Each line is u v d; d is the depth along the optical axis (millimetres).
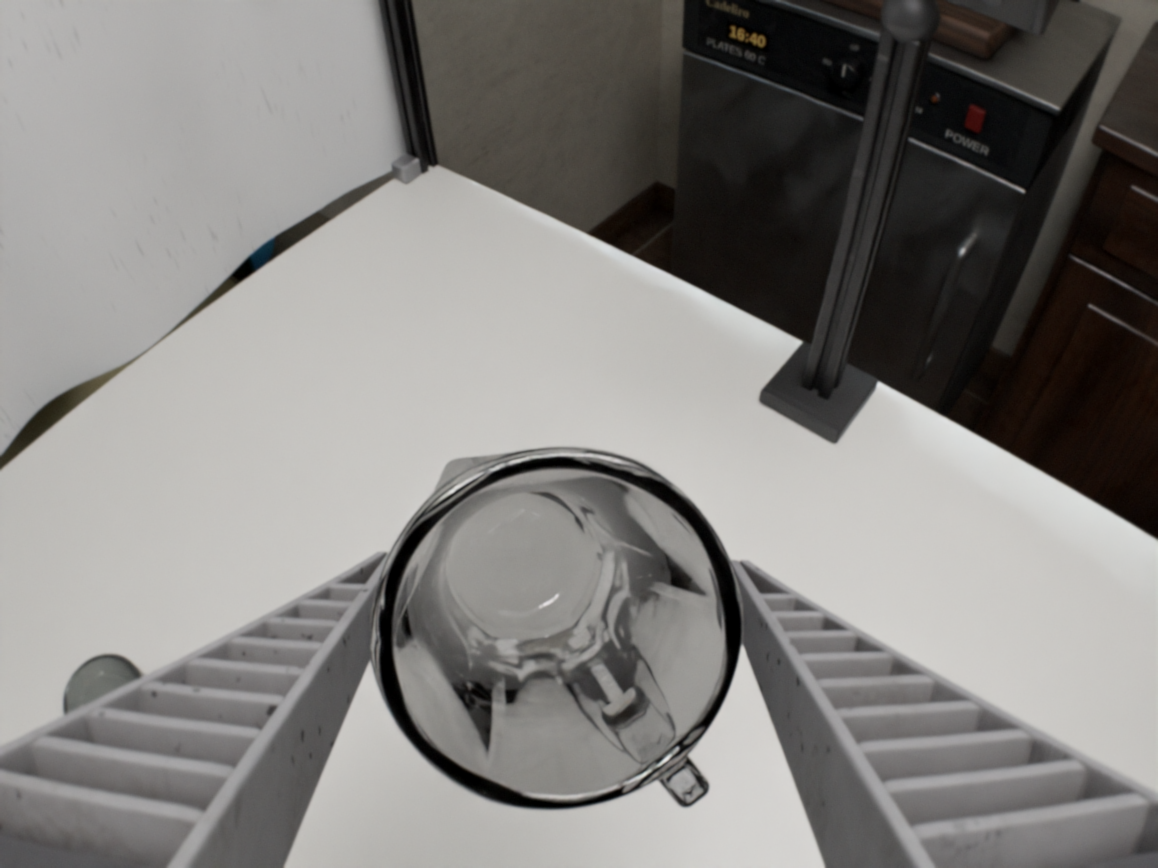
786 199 1263
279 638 125
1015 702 408
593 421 541
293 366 582
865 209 423
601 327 595
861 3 991
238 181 621
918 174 1072
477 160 1524
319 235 677
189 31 515
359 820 385
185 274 605
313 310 618
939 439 523
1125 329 947
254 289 638
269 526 497
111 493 515
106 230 523
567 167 1755
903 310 1241
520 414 547
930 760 91
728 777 395
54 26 419
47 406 671
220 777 80
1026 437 1173
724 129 1256
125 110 495
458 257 650
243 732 90
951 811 82
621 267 636
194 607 462
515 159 1608
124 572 477
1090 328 986
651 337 588
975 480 501
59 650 442
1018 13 295
